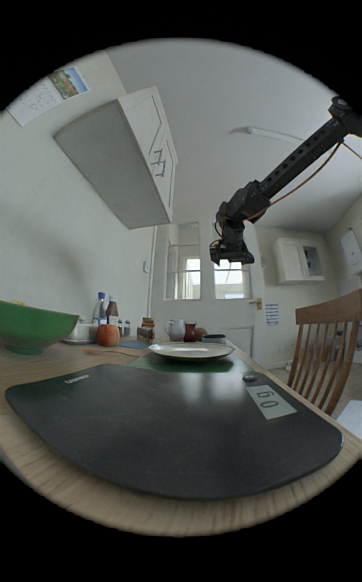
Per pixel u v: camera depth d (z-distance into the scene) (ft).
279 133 2.530
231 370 0.693
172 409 0.288
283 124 2.159
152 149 1.762
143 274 4.158
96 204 2.081
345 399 1.604
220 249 1.441
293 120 1.785
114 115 0.821
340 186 3.388
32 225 1.022
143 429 0.200
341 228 5.602
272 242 8.304
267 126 2.520
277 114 1.860
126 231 3.176
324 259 7.282
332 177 3.234
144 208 2.593
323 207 5.332
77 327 1.192
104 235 2.403
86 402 0.252
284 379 4.871
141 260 4.027
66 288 1.615
